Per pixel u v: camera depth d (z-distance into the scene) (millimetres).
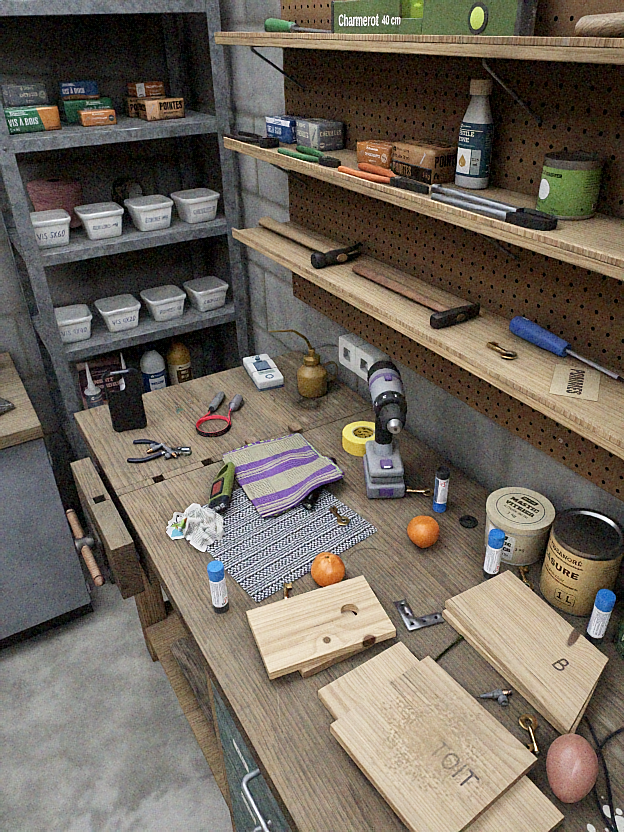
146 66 1918
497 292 1066
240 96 1735
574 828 755
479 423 1271
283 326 1923
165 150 2054
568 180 808
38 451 1740
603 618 942
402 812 746
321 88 1328
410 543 1167
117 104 1924
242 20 1615
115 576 1240
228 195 1863
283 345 1971
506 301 1055
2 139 1513
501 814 756
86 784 1685
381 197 995
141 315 2041
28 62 1763
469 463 1336
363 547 1161
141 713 1853
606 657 919
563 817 752
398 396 1140
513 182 972
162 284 2250
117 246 1767
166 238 1828
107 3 1505
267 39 1146
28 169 1878
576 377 886
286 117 1399
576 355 917
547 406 826
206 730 1634
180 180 2121
